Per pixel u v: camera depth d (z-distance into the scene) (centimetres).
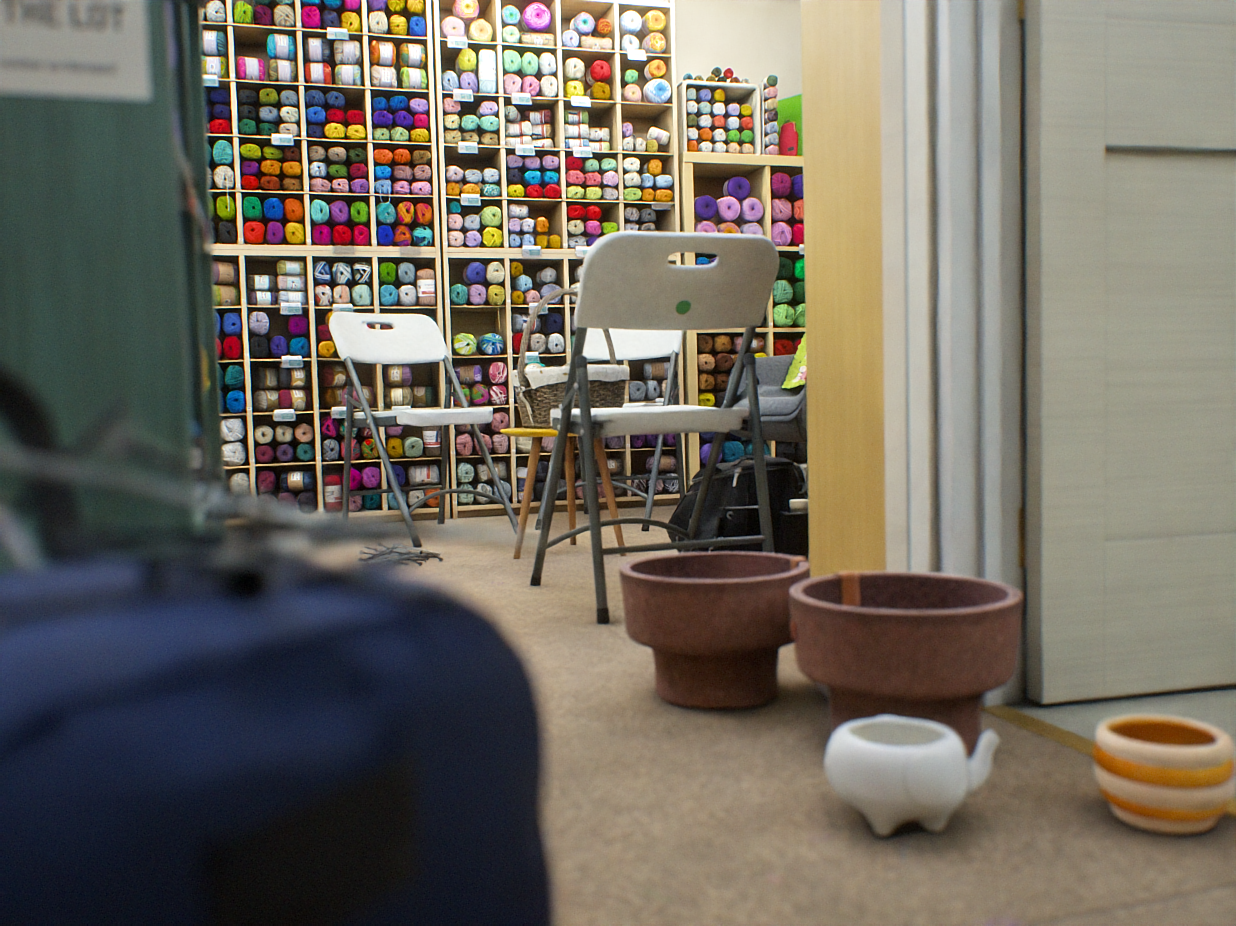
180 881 29.9
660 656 169.8
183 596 32.4
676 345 422.4
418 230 431.1
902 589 160.4
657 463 397.1
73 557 44.3
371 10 423.7
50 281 73.8
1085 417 160.5
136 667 31.3
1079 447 160.6
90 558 43.9
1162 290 164.0
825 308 208.7
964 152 157.7
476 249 437.3
